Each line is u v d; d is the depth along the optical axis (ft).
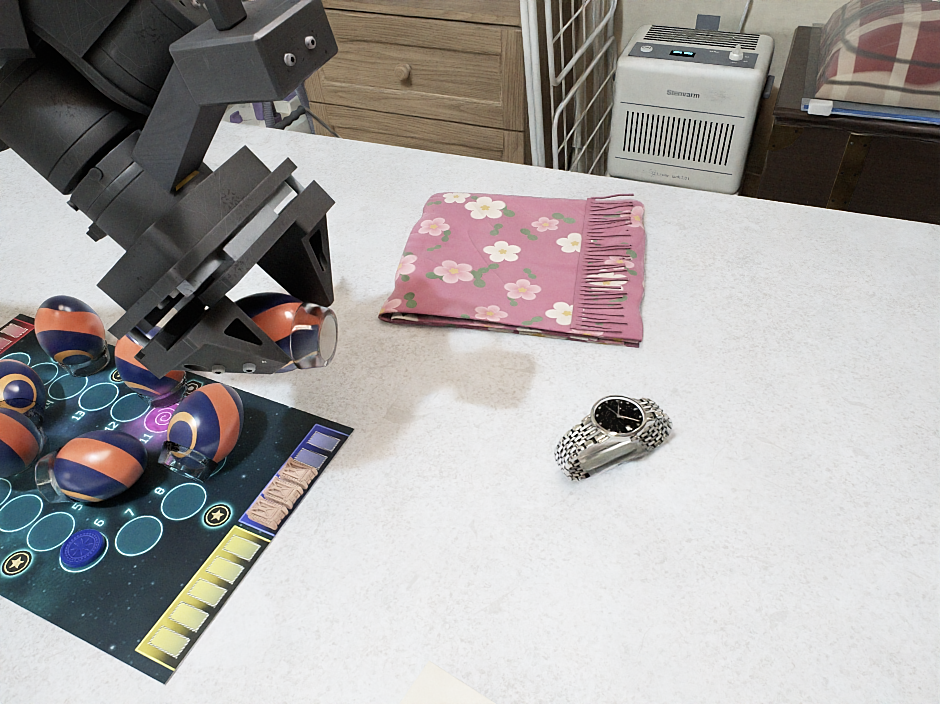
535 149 4.966
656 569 1.351
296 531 1.453
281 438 1.625
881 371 1.683
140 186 1.065
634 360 1.753
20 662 1.287
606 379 1.712
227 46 0.810
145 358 1.148
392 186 2.403
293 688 1.228
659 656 1.234
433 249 2.072
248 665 1.261
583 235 2.088
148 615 1.332
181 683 1.244
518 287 1.936
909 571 1.321
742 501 1.448
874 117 4.210
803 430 1.570
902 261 1.973
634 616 1.288
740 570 1.341
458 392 1.707
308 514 1.481
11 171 2.621
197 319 1.164
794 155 4.575
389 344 1.841
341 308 1.956
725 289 1.927
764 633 1.253
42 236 2.295
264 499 1.486
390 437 1.618
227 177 1.142
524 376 1.733
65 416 1.710
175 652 1.278
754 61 4.761
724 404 1.636
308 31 0.861
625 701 1.184
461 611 1.312
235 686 1.236
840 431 1.563
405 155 2.551
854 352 1.733
